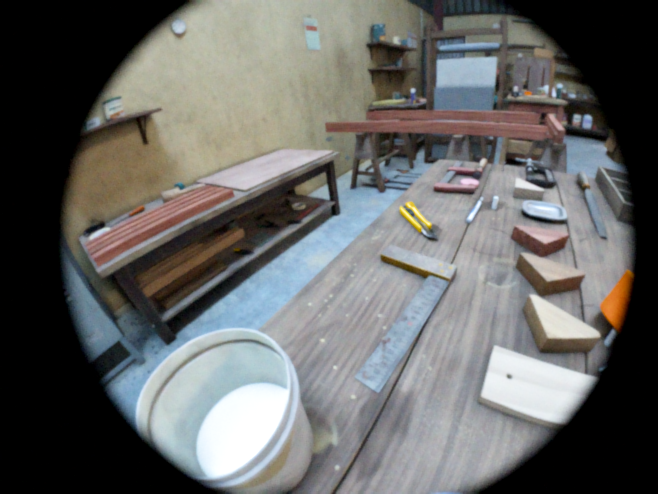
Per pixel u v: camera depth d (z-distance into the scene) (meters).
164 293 1.304
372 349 0.304
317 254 1.797
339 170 3.240
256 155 2.149
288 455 0.157
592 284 0.342
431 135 3.386
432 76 2.990
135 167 1.401
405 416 0.234
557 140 1.565
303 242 1.958
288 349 0.315
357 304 0.369
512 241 0.462
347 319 0.347
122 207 1.387
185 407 0.192
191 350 0.196
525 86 3.185
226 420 0.211
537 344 0.275
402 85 4.245
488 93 2.628
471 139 2.760
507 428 0.208
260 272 1.683
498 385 0.233
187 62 1.480
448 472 0.185
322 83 2.610
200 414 0.207
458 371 0.267
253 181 1.535
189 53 1.469
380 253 0.472
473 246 0.462
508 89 5.023
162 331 1.173
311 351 0.309
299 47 2.226
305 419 0.198
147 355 1.158
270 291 1.511
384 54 3.520
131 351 1.055
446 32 2.496
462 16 4.708
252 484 0.134
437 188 0.689
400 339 0.307
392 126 2.243
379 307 0.360
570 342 0.250
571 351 0.258
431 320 0.331
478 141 2.730
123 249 0.968
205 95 1.652
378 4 3.089
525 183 0.620
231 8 1.585
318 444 0.219
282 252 1.866
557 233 0.417
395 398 0.250
